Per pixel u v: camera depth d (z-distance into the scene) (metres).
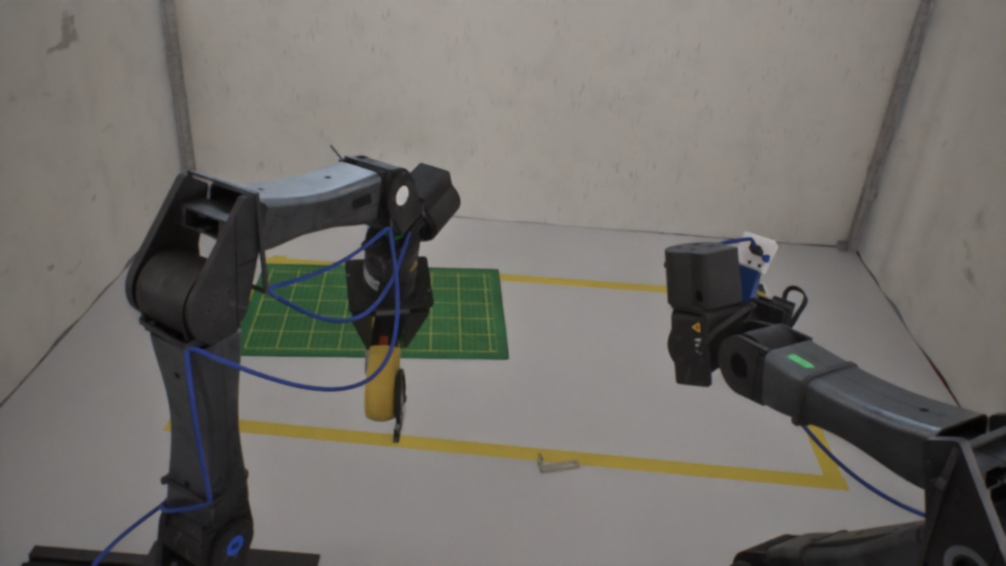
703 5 1.582
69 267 1.357
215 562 0.788
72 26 1.310
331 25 1.630
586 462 1.175
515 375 1.341
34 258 1.264
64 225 1.331
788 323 0.909
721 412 1.292
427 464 1.151
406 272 0.956
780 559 0.763
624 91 1.669
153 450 1.140
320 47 1.652
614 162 1.745
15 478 1.080
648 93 1.671
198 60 1.680
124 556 0.935
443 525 1.058
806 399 0.693
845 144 1.706
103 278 1.477
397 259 0.929
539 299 1.548
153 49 1.605
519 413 1.259
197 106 1.727
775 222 1.799
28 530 1.009
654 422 1.261
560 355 1.397
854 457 1.221
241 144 1.770
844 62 1.620
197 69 1.689
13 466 1.098
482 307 1.506
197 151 1.777
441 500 1.095
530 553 1.028
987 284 1.302
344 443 1.177
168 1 1.600
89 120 1.382
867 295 1.640
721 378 1.370
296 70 1.679
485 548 1.030
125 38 1.481
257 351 1.347
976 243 1.342
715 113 1.684
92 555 0.933
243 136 1.761
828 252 1.792
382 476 1.126
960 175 1.403
